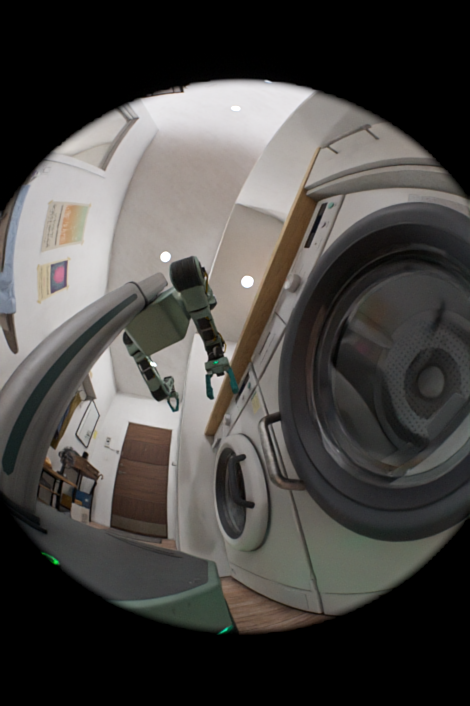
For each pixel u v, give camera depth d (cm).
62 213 46.1
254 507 29.7
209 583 5.3
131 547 12.5
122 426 248.9
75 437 138.4
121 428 244.9
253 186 75.2
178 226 164.3
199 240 180.6
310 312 29.0
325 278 25.1
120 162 61.1
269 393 45.0
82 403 163.0
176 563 10.2
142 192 122.1
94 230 103.9
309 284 28.1
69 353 18.7
